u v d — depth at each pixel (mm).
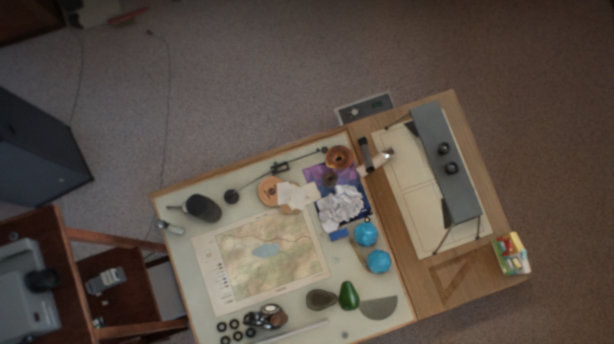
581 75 2501
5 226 1158
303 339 1441
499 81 2495
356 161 1513
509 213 2406
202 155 2439
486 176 1506
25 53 2506
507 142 2453
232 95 2480
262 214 1485
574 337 2329
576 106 2479
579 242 2389
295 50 2513
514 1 2553
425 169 1496
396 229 1484
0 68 2495
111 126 2457
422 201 1483
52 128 2233
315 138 1505
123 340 1597
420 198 1484
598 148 2451
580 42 2525
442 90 2487
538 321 2339
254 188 1498
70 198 2409
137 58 2505
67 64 2499
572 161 2442
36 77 2490
